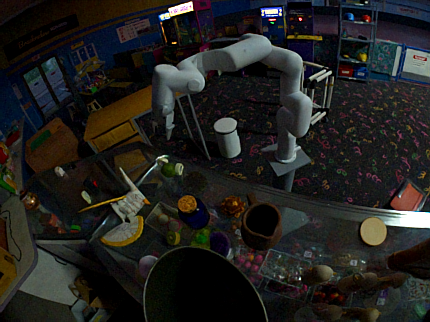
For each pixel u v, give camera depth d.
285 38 3.060
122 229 0.541
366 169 1.485
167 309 0.207
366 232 0.386
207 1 3.627
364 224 0.412
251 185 0.693
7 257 0.241
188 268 0.304
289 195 0.616
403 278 0.155
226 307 0.271
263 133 2.339
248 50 0.519
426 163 1.183
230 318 0.244
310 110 0.656
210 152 2.222
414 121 1.750
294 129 0.694
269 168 1.848
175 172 0.765
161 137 2.659
